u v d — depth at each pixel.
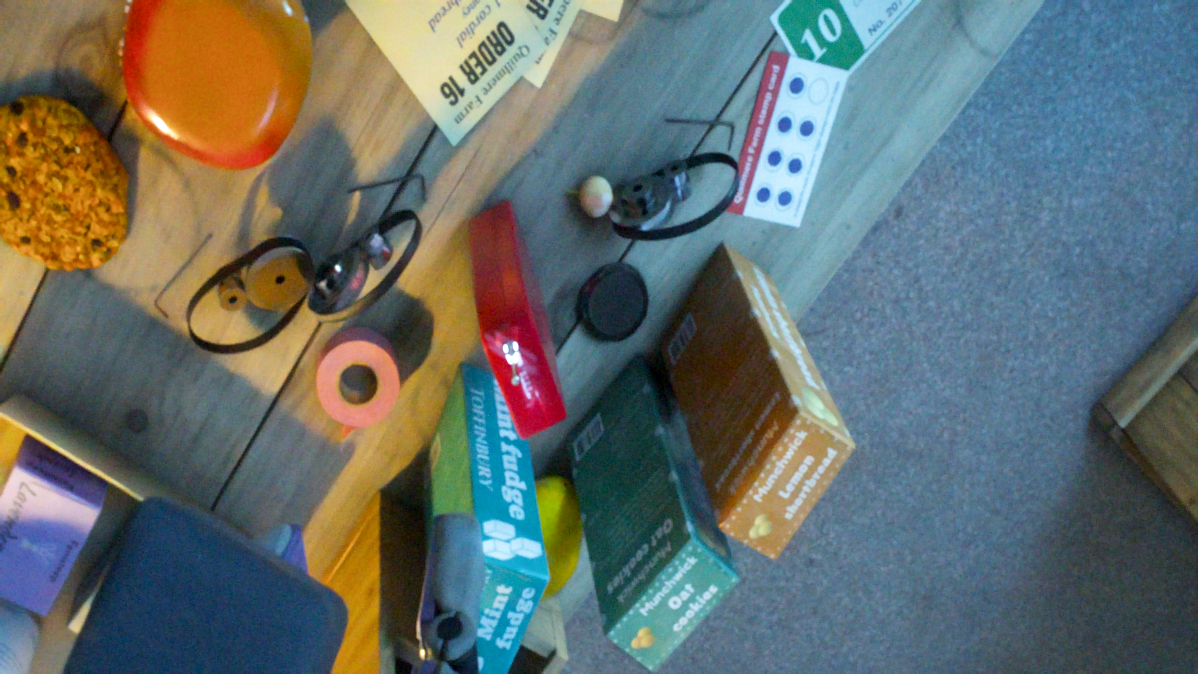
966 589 2.283
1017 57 1.698
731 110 0.616
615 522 0.621
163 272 0.599
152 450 0.652
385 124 0.582
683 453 0.636
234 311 0.618
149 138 0.562
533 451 0.706
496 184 0.611
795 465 0.549
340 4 0.547
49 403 0.624
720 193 0.640
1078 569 2.321
